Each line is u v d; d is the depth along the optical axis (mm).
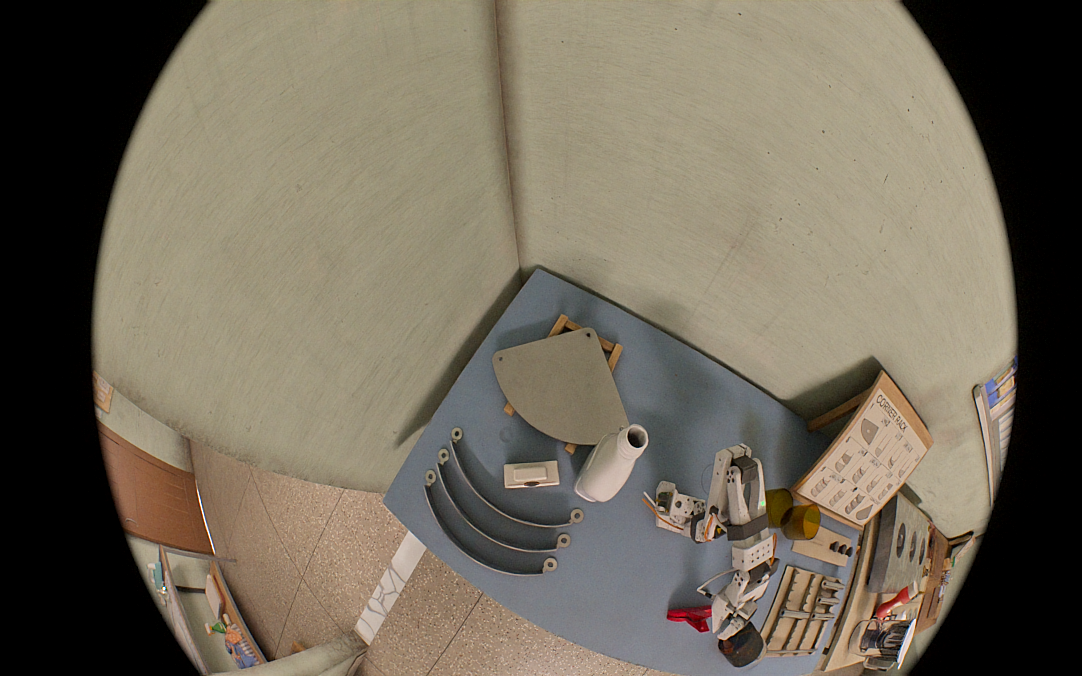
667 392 544
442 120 312
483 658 704
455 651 708
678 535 408
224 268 118
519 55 302
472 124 368
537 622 336
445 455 480
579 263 636
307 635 513
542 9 222
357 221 276
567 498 450
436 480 456
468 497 445
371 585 812
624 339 603
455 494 446
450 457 478
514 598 358
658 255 493
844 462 319
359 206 268
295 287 223
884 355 246
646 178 388
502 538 412
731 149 270
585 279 668
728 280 432
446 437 496
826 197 211
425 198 368
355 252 294
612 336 606
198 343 99
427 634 734
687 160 324
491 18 246
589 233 549
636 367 571
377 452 486
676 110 275
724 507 310
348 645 525
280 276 196
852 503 315
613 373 565
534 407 504
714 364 574
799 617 232
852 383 345
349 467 409
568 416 496
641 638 311
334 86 145
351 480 421
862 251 206
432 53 222
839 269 257
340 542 889
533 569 387
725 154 281
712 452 480
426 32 190
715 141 276
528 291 663
